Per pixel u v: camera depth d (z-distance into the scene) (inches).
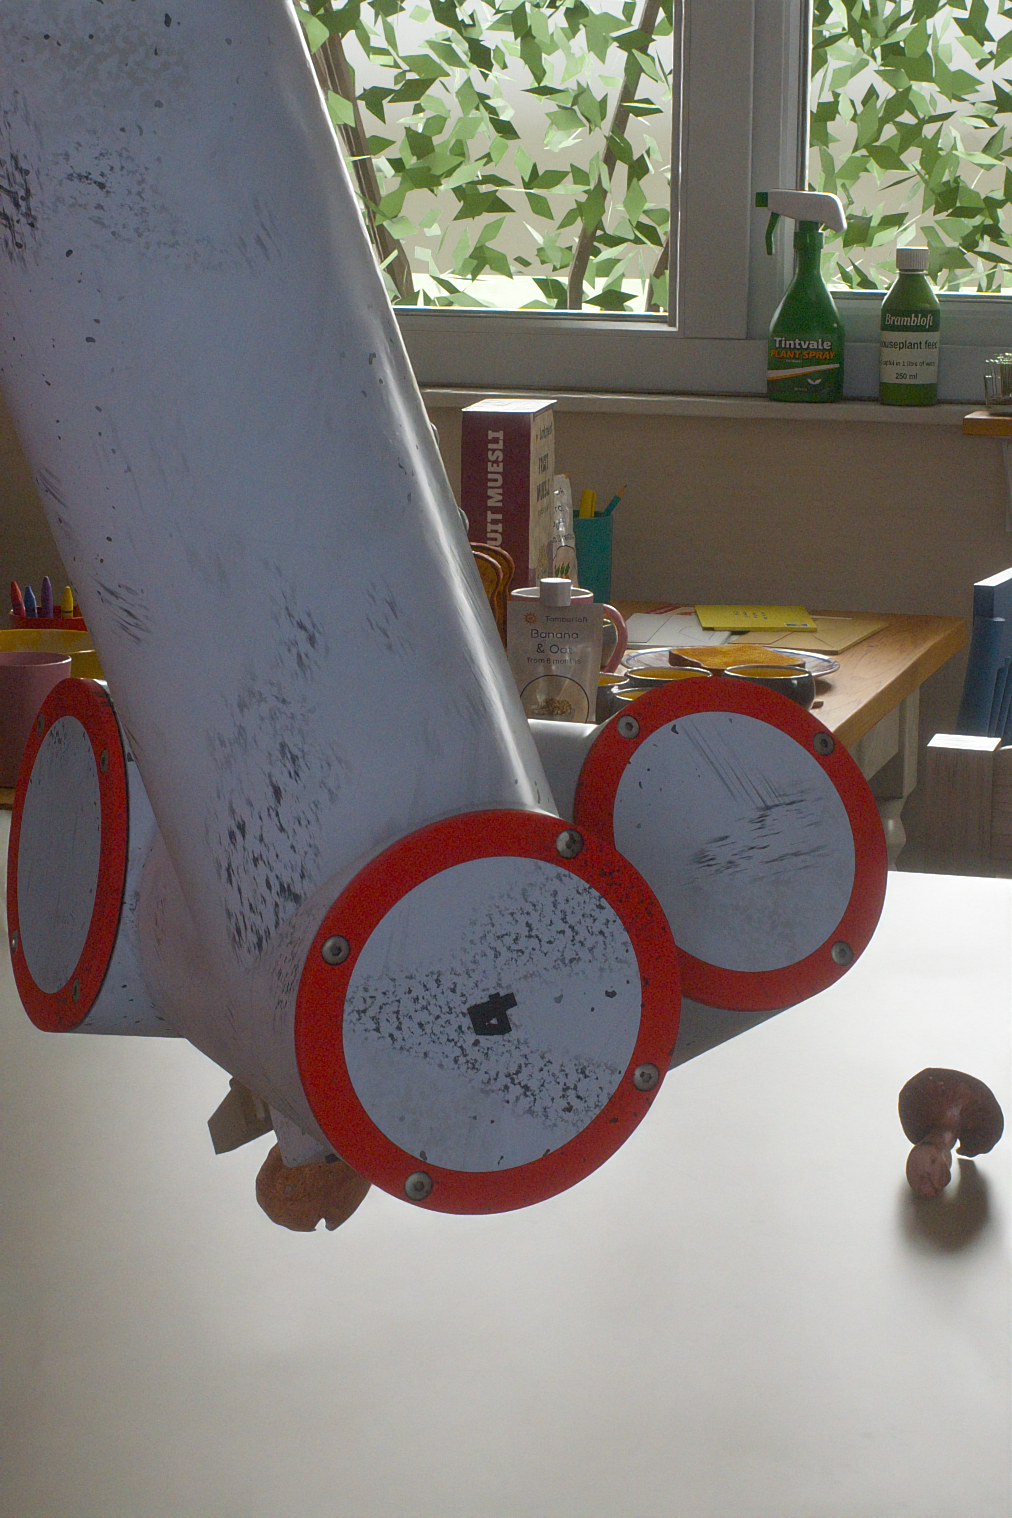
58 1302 44.74
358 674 27.12
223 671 27.07
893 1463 39.75
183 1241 47.19
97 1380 42.04
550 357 160.24
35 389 26.83
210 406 26.41
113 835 30.85
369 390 27.02
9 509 166.45
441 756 27.53
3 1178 49.84
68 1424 40.63
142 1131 52.19
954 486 154.57
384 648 27.18
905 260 153.41
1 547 166.87
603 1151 28.26
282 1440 40.22
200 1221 48.04
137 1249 46.84
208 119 26.00
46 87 25.72
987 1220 48.47
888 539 155.70
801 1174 50.46
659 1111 53.53
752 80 155.98
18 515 166.38
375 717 27.23
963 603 155.28
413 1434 40.45
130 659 27.48
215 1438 40.26
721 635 146.20
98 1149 51.27
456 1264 46.38
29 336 26.60
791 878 33.16
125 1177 49.95
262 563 26.77
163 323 26.22
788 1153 51.46
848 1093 54.62
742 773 33.29
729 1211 48.73
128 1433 40.38
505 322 160.92
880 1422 40.98
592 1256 46.77
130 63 25.71
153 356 26.30
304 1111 27.65
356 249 27.10
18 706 112.48
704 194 157.21
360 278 27.08
